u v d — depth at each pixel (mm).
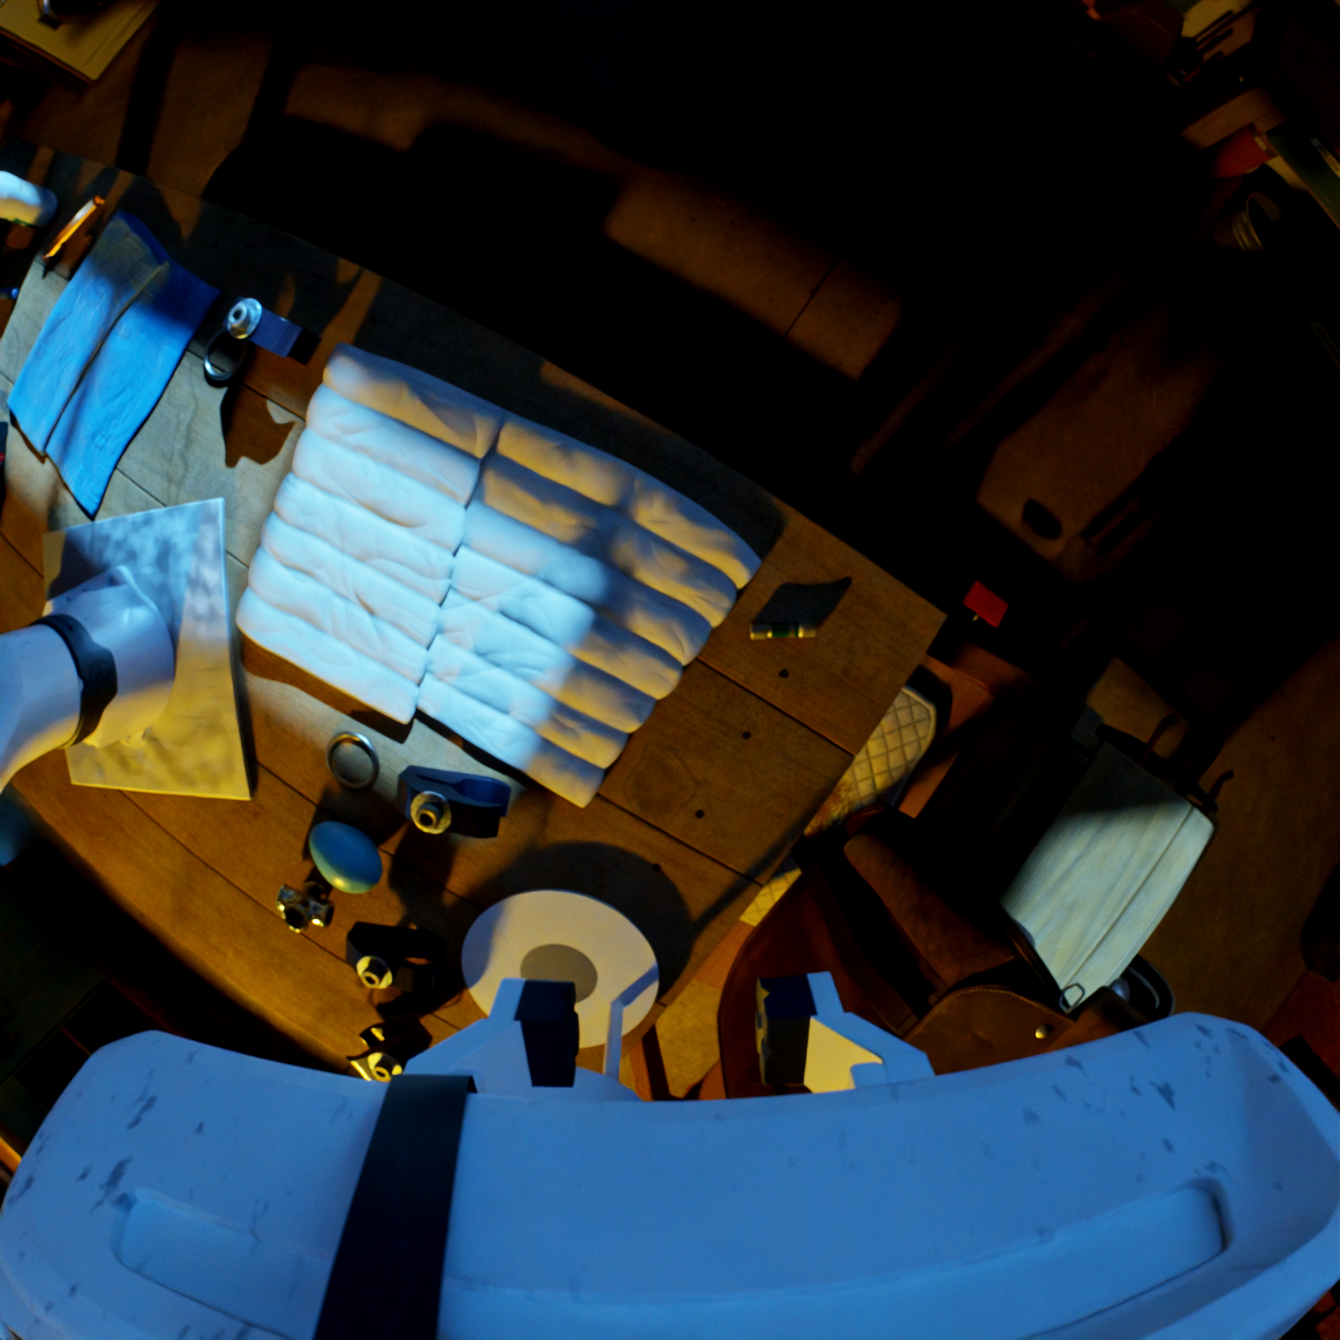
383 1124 82
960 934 582
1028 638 1451
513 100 1219
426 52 1177
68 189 513
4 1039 1001
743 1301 59
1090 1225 59
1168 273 1289
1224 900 1597
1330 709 1500
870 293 1319
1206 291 1139
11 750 388
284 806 659
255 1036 1632
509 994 135
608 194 1274
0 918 1286
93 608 533
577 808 661
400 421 577
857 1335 52
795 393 1358
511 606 615
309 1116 83
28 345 554
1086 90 1125
